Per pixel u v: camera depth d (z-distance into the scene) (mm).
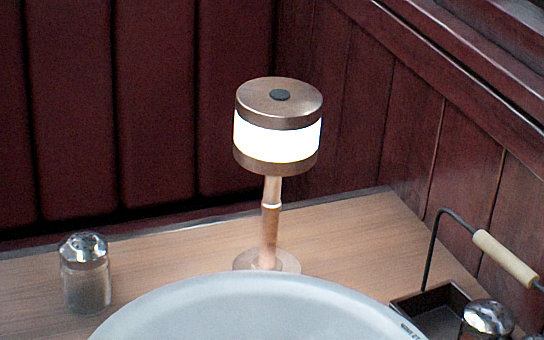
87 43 1425
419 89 1180
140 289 998
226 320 733
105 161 1525
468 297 1003
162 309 732
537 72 998
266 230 1012
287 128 906
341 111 1412
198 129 1619
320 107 932
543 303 982
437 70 1120
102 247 922
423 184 1200
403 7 1179
